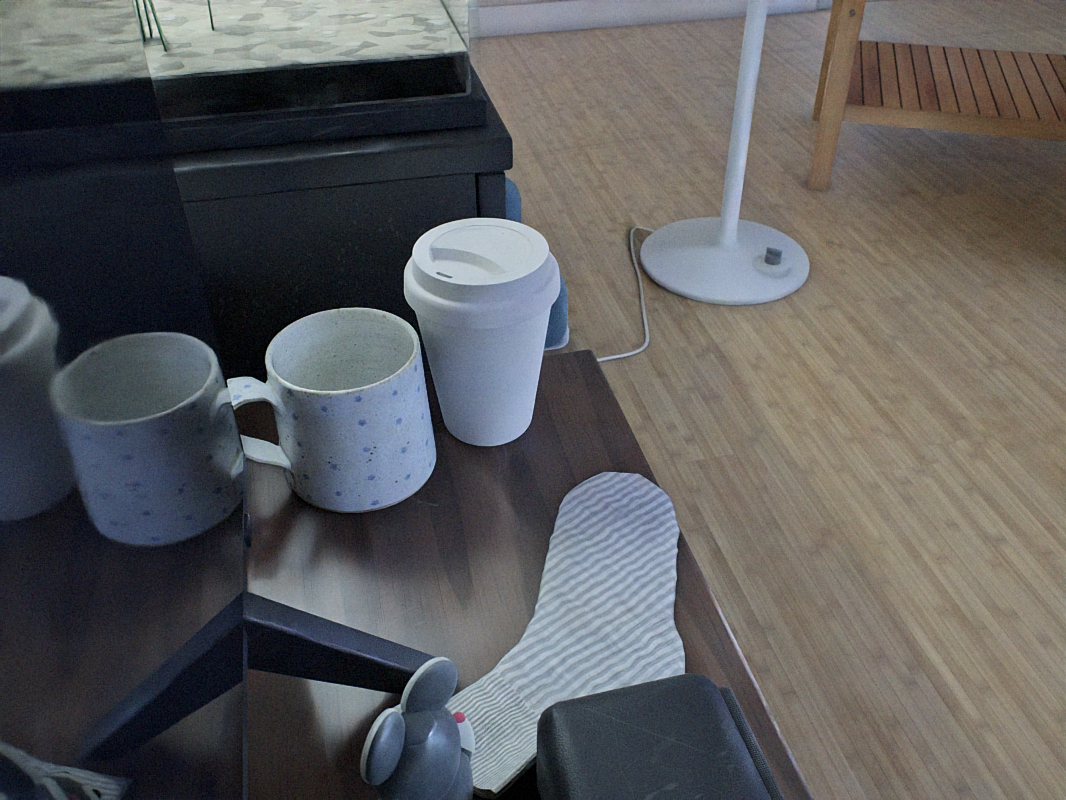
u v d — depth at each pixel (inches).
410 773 12.96
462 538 21.58
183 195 22.39
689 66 109.72
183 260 15.14
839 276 73.25
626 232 78.83
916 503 53.91
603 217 80.90
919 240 77.63
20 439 6.73
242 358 25.60
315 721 17.93
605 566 20.64
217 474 15.37
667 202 83.04
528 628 19.40
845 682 44.64
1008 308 69.67
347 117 23.06
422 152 23.11
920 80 84.44
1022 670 45.13
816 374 63.45
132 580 9.18
